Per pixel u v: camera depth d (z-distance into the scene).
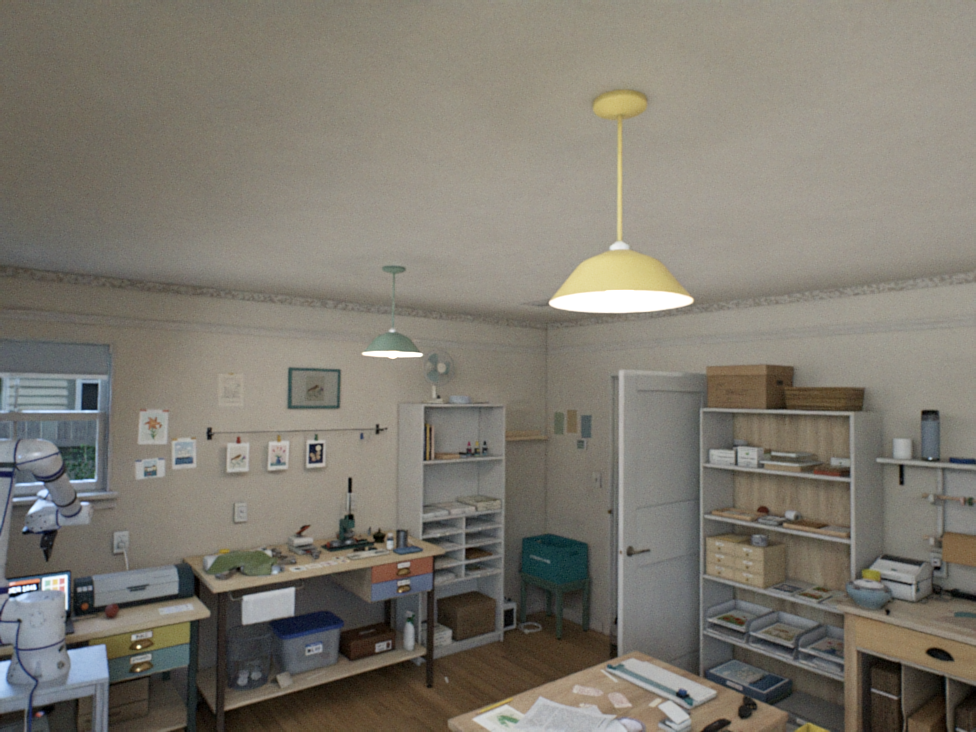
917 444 3.267
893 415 3.361
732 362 4.126
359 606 4.404
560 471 5.368
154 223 2.363
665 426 3.924
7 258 3.009
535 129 1.496
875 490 3.327
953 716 2.674
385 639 4.012
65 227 2.429
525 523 5.355
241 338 3.957
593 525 5.049
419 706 3.742
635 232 2.425
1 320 3.221
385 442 4.560
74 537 3.391
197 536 3.772
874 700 2.913
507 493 5.243
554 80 1.261
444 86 1.291
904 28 1.064
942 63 1.173
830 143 1.554
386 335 3.077
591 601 5.039
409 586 3.853
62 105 1.388
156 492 3.642
